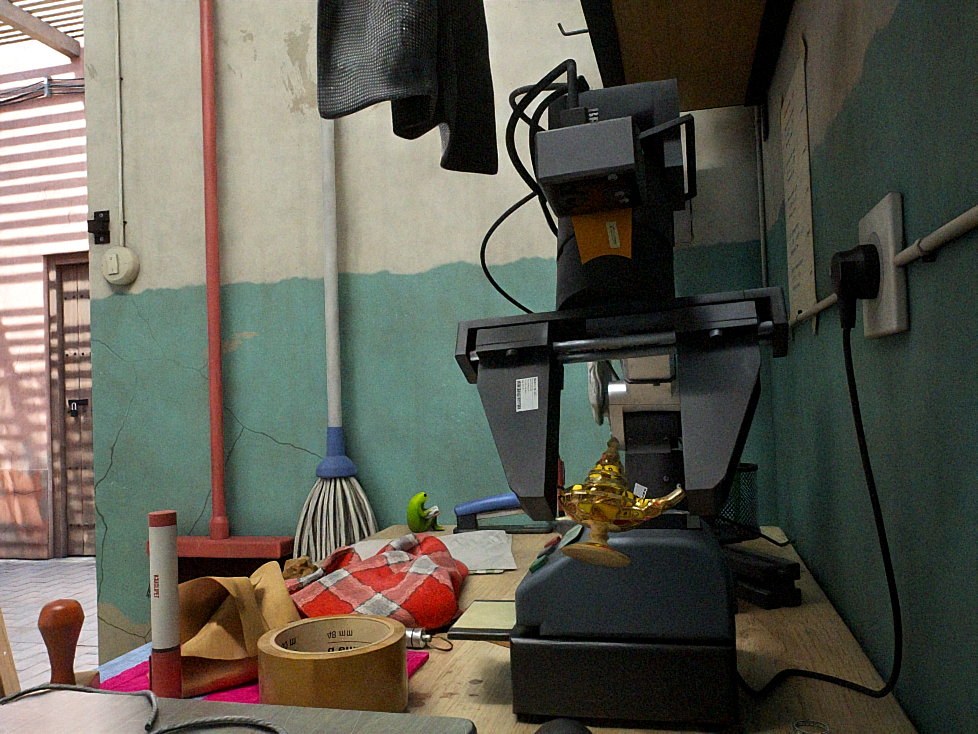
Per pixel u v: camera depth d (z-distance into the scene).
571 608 0.494
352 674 0.486
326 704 0.481
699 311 0.344
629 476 0.879
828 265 0.722
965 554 0.395
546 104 0.423
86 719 0.396
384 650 0.500
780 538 1.066
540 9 1.339
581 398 1.310
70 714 0.403
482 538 1.101
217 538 1.412
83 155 5.421
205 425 1.481
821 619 0.698
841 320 0.518
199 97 1.496
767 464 1.238
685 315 0.345
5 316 5.557
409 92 0.319
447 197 1.373
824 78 0.702
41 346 5.478
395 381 1.391
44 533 5.431
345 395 1.413
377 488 1.395
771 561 0.759
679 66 1.011
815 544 0.868
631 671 0.486
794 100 0.865
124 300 1.529
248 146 1.469
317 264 1.431
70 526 5.500
